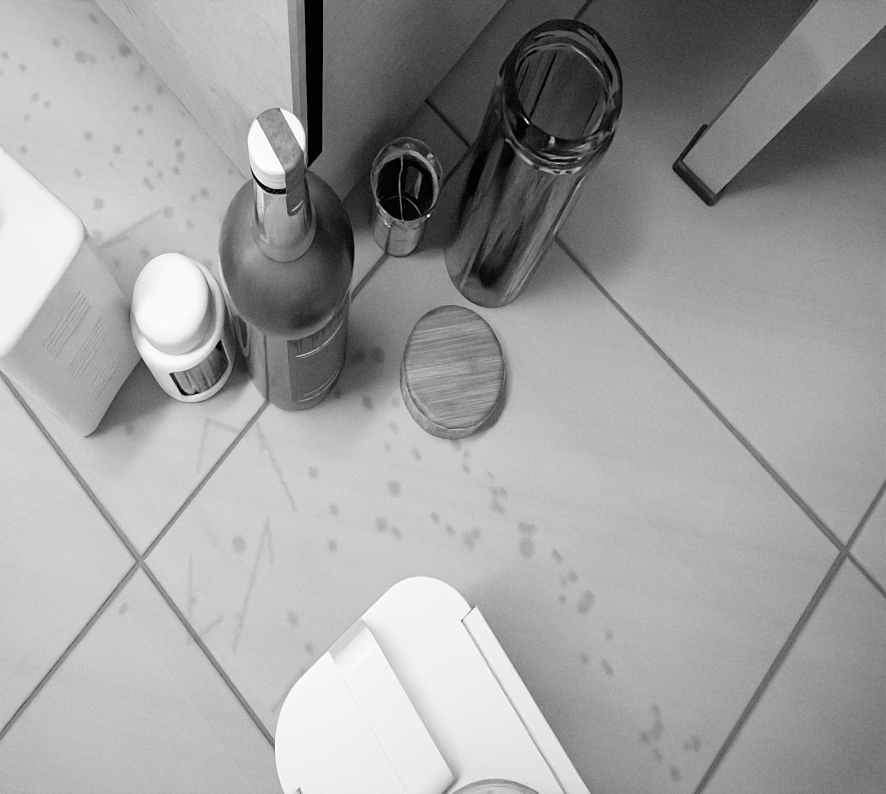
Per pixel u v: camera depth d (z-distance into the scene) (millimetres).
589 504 583
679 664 559
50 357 470
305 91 441
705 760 545
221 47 478
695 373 604
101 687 555
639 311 615
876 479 587
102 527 580
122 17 616
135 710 552
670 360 609
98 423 585
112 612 566
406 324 613
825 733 548
